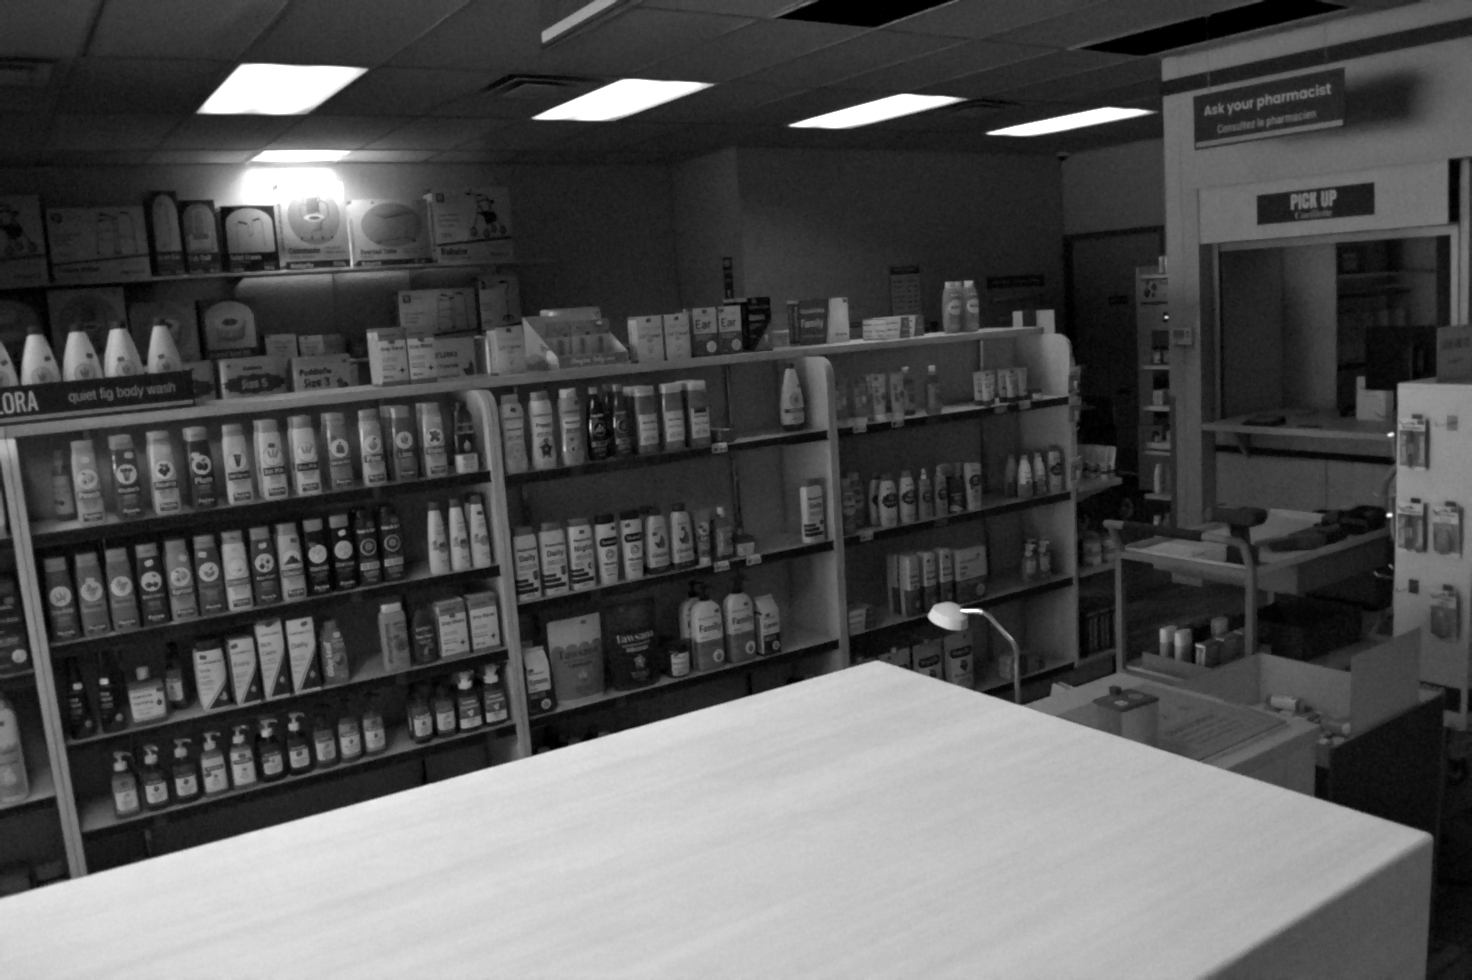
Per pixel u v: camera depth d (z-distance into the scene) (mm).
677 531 3882
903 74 6300
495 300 8394
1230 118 5134
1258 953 437
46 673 2874
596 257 9198
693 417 3879
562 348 3845
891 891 499
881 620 4482
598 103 6542
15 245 6724
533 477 3566
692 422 3880
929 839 545
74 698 2938
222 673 3134
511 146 7949
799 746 672
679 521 3882
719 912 491
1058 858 517
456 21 4546
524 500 3840
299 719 3517
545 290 8989
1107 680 2803
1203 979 419
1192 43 5841
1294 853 503
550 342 3818
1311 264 6699
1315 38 5530
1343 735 2841
